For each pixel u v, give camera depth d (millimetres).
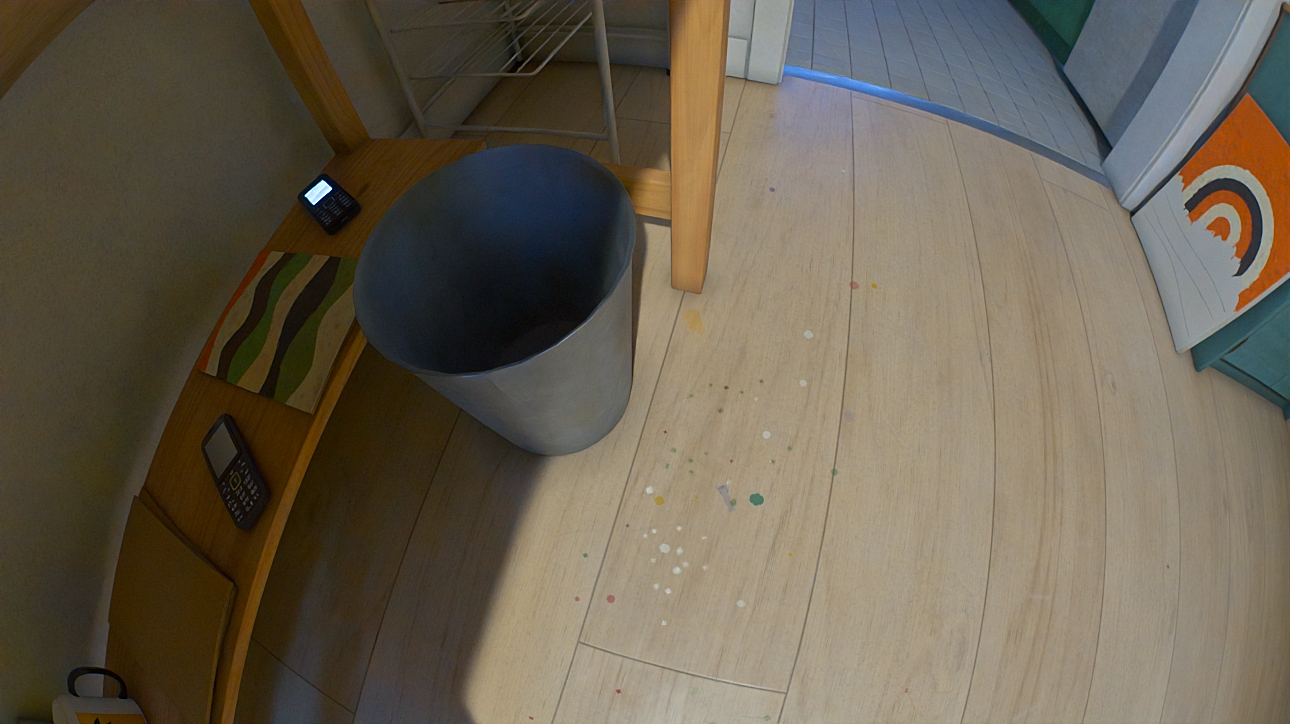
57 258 216
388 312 383
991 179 781
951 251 692
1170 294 606
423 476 558
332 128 519
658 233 721
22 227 159
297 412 378
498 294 560
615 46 935
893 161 797
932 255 688
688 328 641
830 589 478
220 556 310
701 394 596
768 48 842
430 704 426
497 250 509
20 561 152
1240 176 371
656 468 555
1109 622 395
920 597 462
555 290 591
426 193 402
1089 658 379
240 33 359
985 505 503
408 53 682
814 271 678
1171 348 583
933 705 397
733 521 522
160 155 321
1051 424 544
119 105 239
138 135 280
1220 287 457
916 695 407
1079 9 866
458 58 821
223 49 347
